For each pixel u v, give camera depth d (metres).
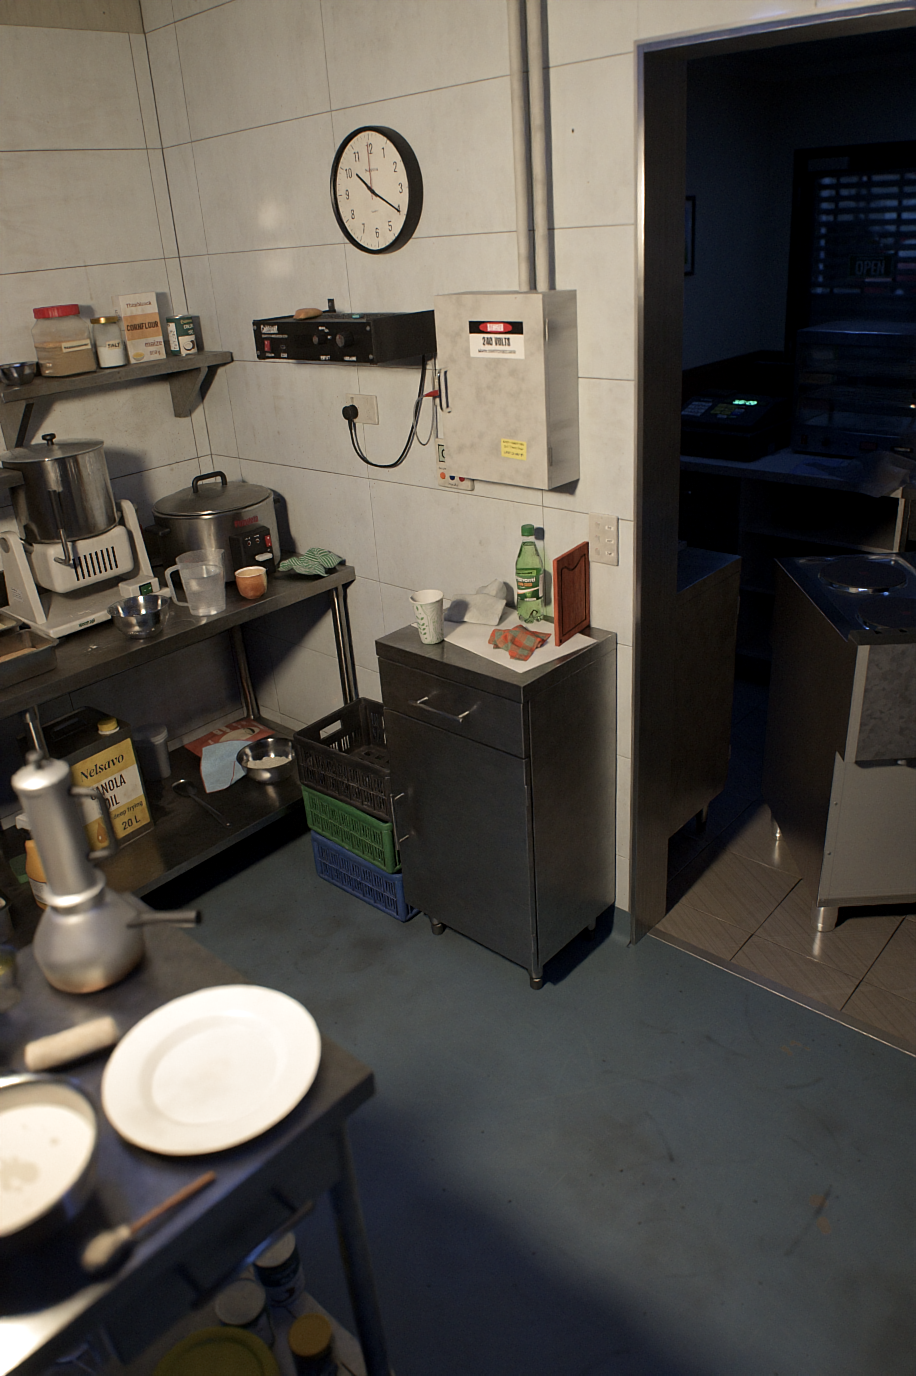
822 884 2.453
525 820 2.149
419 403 2.394
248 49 2.342
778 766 2.796
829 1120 2.025
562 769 2.201
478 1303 1.718
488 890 2.337
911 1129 1.985
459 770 2.243
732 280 5.271
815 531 3.620
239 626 3.262
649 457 2.035
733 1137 2.007
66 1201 0.884
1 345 2.518
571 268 1.966
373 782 2.557
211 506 2.623
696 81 4.569
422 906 2.560
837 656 2.246
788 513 3.777
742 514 3.709
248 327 2.734
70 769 2.518
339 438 2.643
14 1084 0.999
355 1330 1.685
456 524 2.461
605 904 2.528
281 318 2.353
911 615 2.294
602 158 1.829
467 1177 1.964
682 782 2.733
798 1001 2.345
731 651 2.766
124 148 2.625
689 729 2.682
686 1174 1.935
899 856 2.412
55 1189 0.914
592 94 1.793
